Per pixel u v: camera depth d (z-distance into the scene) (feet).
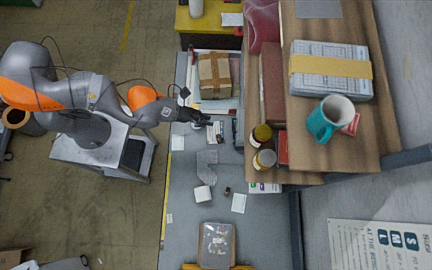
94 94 2.565
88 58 8.556
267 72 2.888
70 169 7.358
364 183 2.467
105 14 9.151
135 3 9.325
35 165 7.385
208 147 4.686
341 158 1.949
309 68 2.083
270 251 4.138
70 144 4.772
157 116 2.941
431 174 1.728
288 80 2.162
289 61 2.193
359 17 2.384
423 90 1.820
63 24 8.993
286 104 2.115
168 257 4.095
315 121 1.840
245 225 4.261
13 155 7.473
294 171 2.906
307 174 2.897
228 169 4.559
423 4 1.848
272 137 3.034
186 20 6.093
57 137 4.797
